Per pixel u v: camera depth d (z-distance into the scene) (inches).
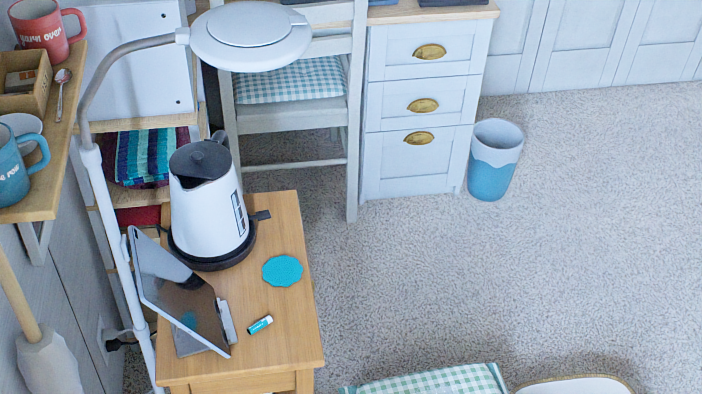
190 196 50.99
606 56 112.98
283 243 57.72
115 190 64.15
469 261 89.26
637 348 80.33
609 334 81.66
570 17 106.82
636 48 112.85
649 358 79.49
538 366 78.21
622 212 96.64
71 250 59.74
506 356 79.04
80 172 59.98
